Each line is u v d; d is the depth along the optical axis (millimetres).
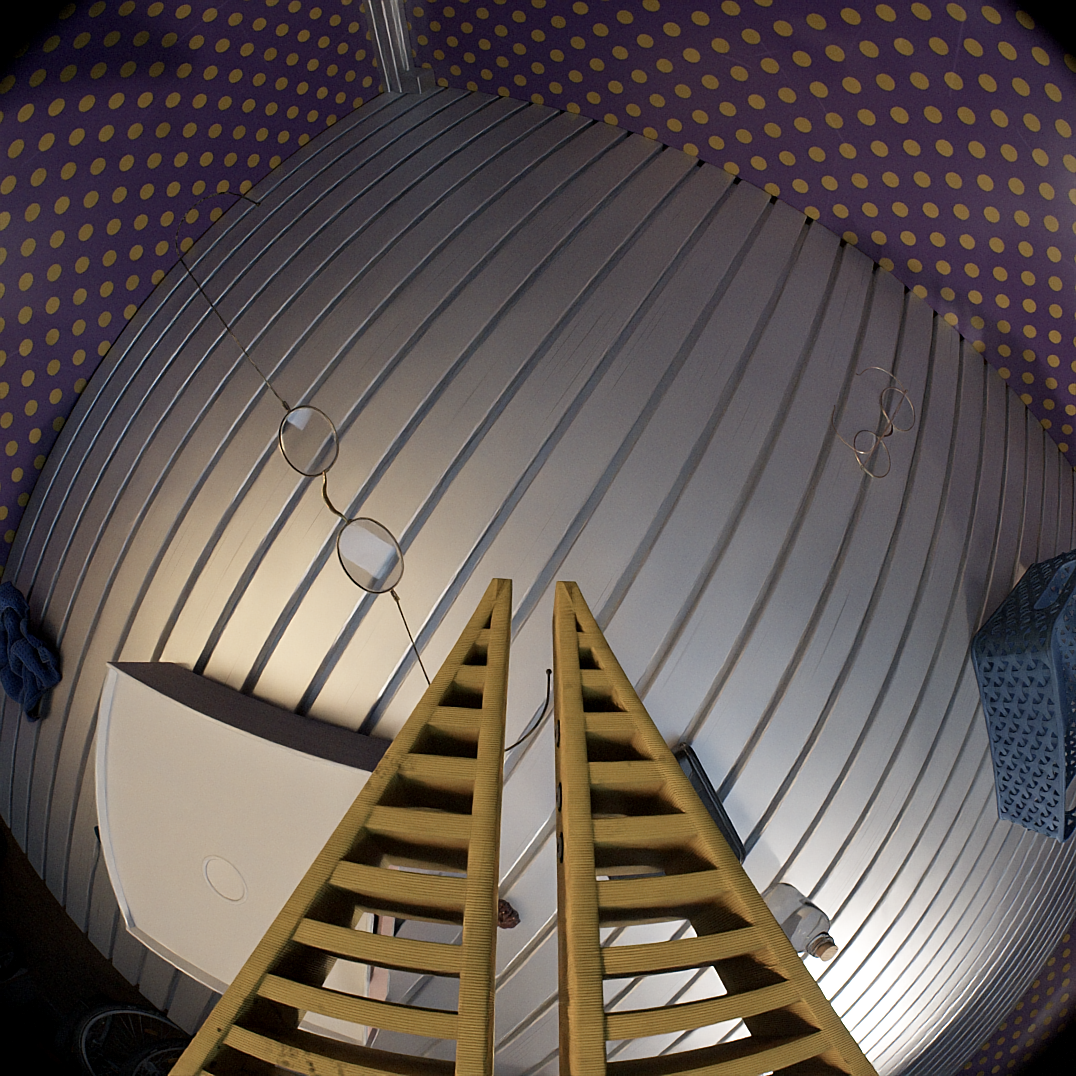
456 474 372
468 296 393
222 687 311
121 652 324
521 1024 274
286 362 388
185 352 385
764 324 408
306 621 336
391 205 430
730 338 389
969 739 317
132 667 259
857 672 332
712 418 385
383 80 462
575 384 376
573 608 92
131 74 159
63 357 327
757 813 310
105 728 240
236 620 334
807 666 334
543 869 302
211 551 357
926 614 342
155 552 344
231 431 369
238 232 420
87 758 307
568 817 56
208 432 366
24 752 288
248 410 376
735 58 286
